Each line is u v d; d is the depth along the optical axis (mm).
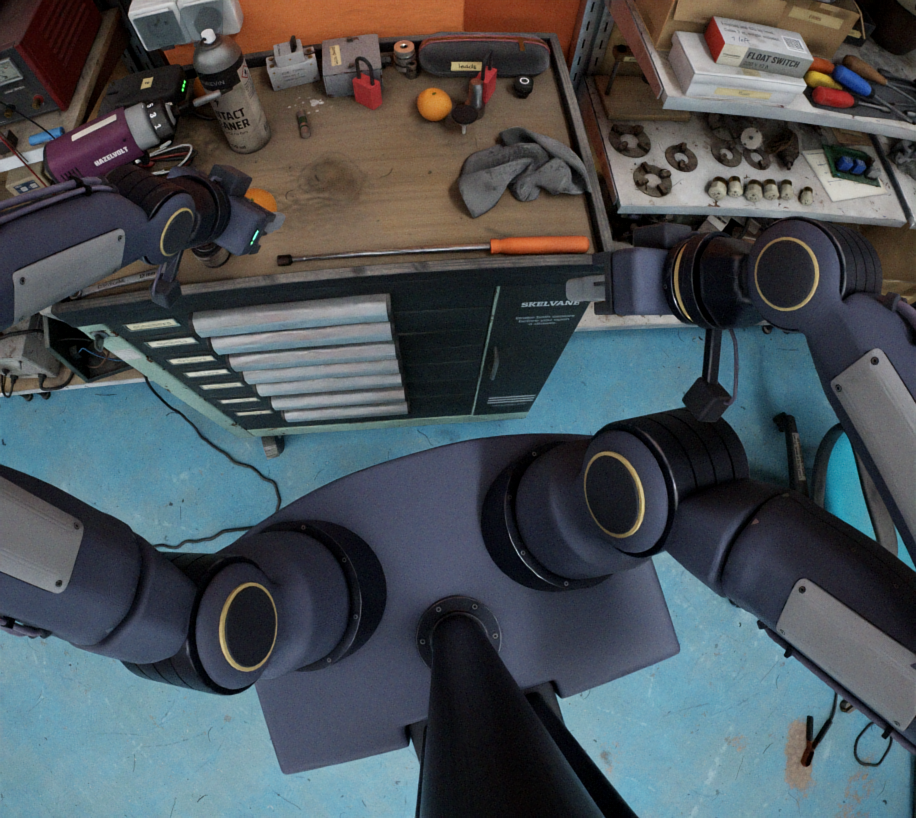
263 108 795
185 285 691
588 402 1653
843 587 269
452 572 585
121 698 1431
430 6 788
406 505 604
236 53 612
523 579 563
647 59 794
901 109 777
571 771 142
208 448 1629
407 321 845
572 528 475
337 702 550
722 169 1069
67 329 1344
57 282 302
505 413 1415
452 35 759
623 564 482
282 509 605
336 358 901
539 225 729
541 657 560
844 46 821
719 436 409
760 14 690
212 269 719
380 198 743
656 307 371
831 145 1075
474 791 120
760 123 1109
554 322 874
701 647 1459
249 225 504
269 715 546
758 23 705
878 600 251
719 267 321
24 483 264
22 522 250
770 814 1310
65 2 684
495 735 159
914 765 1312
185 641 350
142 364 912
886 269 1423
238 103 672
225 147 775
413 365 1035
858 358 247
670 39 767
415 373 1079
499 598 577
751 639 1459
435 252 708
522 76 767
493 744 151
